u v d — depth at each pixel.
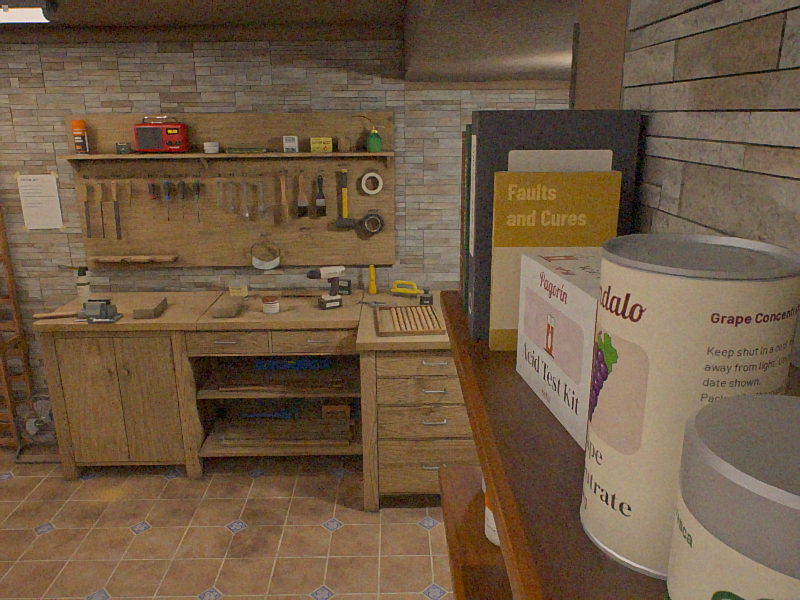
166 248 3.540
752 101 0.468
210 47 3.288
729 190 0.509
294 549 2.800
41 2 2.461
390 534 2.895
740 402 0.264
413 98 3.371
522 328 0.605
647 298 0.317
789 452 0.225
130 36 3.269
